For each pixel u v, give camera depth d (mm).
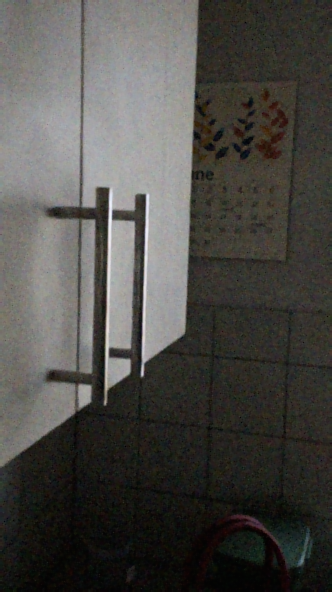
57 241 467
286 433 1214
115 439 1308
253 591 1012
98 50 524
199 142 1205
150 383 1276
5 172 390
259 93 1168
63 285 483
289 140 1162
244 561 1003
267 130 1170
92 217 451
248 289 1213
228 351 1227
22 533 1129
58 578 1246
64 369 495
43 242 445
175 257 823
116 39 564
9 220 397
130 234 634
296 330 1189
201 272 1234
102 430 1314
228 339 1225
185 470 1275
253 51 1168
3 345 400
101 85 535
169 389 1267
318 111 1149
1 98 381
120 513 1321
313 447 1203
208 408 1250
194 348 1245
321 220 1166
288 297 1195
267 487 1234
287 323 1192
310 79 1147
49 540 1244
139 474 1302
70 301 498
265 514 1156
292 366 1198
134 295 546
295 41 1148
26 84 410
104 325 457
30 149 419
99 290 453
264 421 1223
